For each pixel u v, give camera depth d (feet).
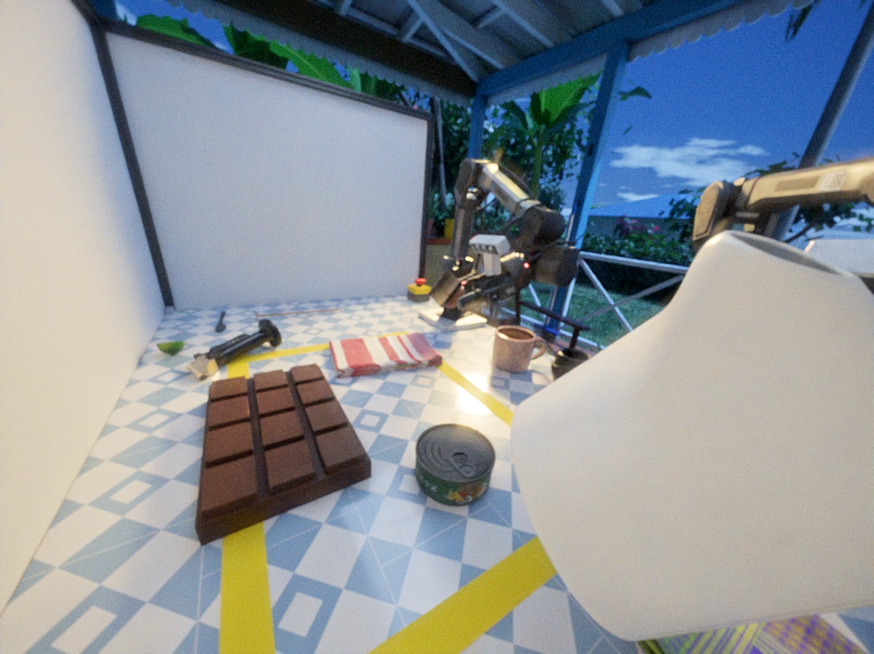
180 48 2.249
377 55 9.366
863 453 0.324
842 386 0.317
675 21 6.656
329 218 3.269
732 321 0.367
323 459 1.153
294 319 2.852
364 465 1.186
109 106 2.150
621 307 16.324
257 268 3.075
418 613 0.826
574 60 8.550
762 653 0.774
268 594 0.838
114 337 1.630
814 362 0.324
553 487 0.570
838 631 0.820
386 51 9.463
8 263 0.966
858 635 0.860
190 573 0.870
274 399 1.471
